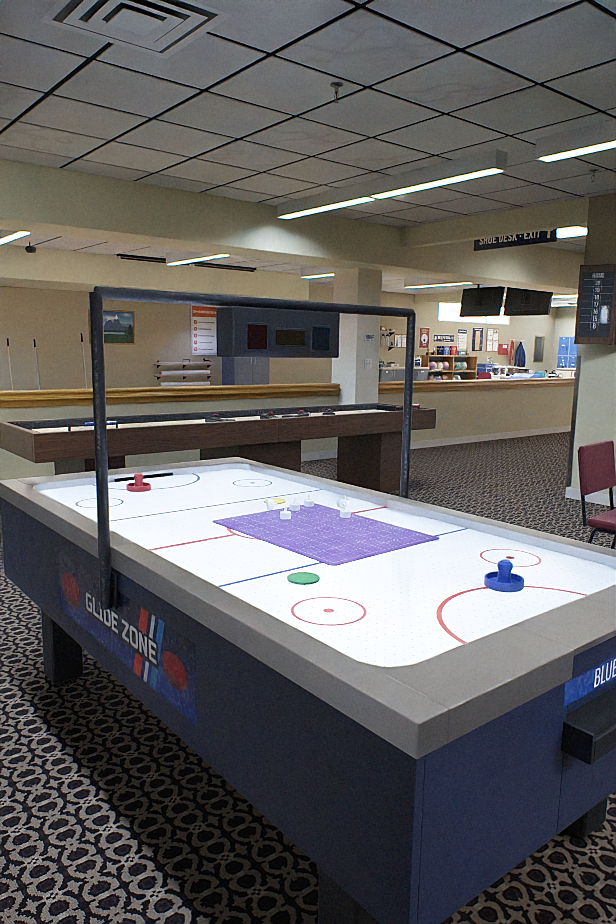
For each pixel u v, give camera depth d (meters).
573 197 6.009
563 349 20.246
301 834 1.290
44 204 5.310
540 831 1.306
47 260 9.926
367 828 1.137
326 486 2.792
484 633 1.416
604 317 5.820
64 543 2.185
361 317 8.045
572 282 9.969
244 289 12.056
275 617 1.403
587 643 1.309
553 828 1.337
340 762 1.178
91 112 4.027
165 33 2.950
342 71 3.361
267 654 1.316
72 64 3.339
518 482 7.094
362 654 1.308
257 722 1.376
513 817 1.236
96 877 1.746
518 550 2.009
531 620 1.412
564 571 1.825
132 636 1.827
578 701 1.329
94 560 1.995
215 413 5.814
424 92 3.616
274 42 3.056
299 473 3.004
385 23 2.857
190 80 3.511
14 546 2.639
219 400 7.332
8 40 3.085
